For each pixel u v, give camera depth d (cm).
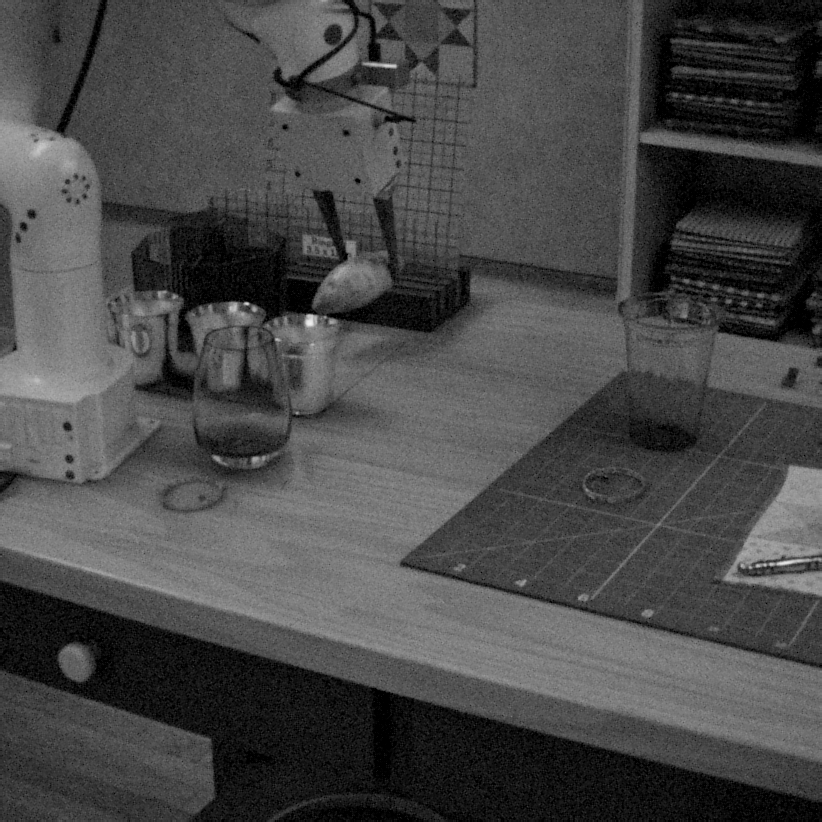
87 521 136.0
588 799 117.9
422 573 128.6
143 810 246.2
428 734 122.3
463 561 129.8
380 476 144.8
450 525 135.6
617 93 325.0
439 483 143.6
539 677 114.8
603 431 153.4
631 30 284.4
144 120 376.2
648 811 115.9
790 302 302.6
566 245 340.8
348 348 173.2
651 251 308.1
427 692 117.5
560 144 333.9
